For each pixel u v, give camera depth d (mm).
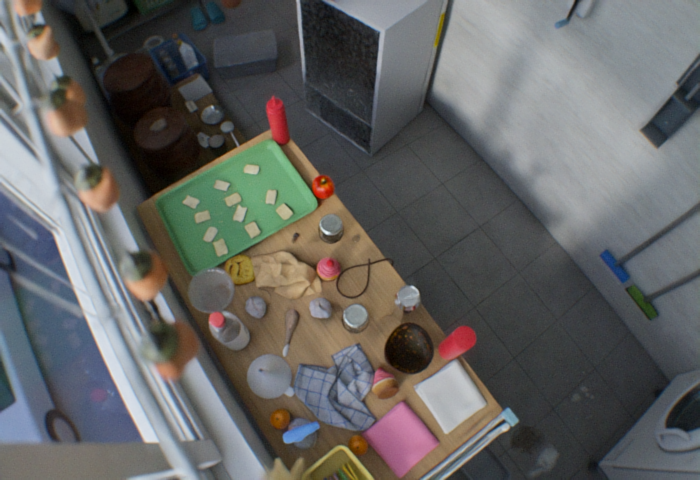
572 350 1937
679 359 1744
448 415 1068
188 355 347
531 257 2120
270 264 1197
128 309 256
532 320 1993
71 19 2600
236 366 1113
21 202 620
